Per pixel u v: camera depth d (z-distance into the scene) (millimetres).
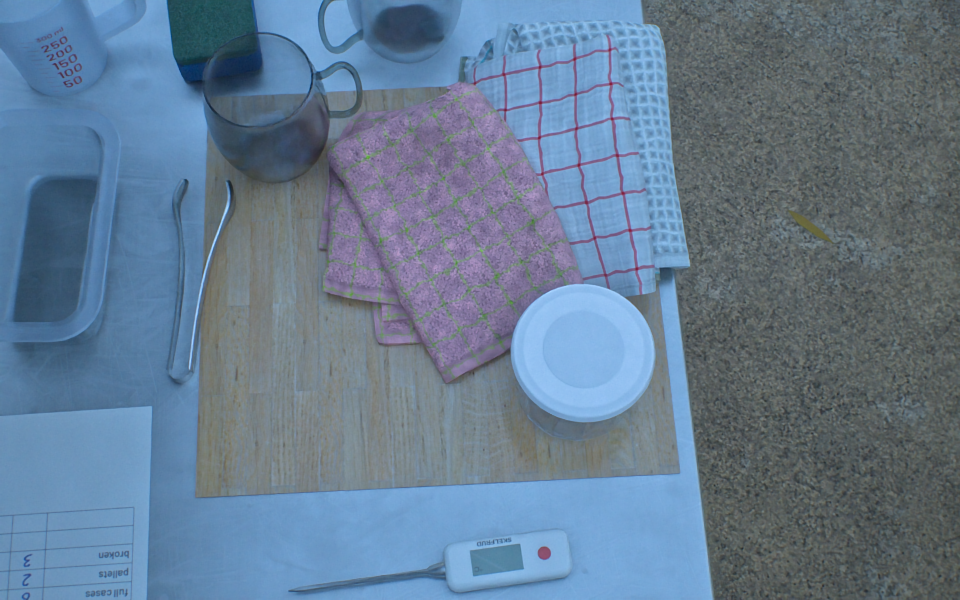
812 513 1682
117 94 956
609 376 786
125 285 896
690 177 1873
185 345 879
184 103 952
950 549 1663
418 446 849
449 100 866
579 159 867
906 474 1701
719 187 1866
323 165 930
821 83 1932
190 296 893
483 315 864
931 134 1898
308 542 827
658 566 819
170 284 896
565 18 979
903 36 1963
